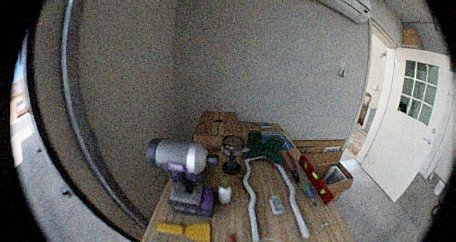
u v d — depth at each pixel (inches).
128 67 14.10
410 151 17.96
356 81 31.24
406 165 18.69
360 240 14.56
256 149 21.49
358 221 22.03
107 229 15.44
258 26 26.40
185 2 22.83
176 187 8.86
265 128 30.47
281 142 24.05
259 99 34.11
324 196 11.13
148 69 19.61
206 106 34.64
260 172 16.66
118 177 12.26
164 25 20.88
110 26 8.05
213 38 27.56
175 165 7.16
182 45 27.84
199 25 25.96
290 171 16.35
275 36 27.38
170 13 21.42
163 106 27.67
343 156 63.85
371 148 46.28
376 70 99.05
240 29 26.76
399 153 24.85
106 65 9.68
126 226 10.46
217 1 23.35
